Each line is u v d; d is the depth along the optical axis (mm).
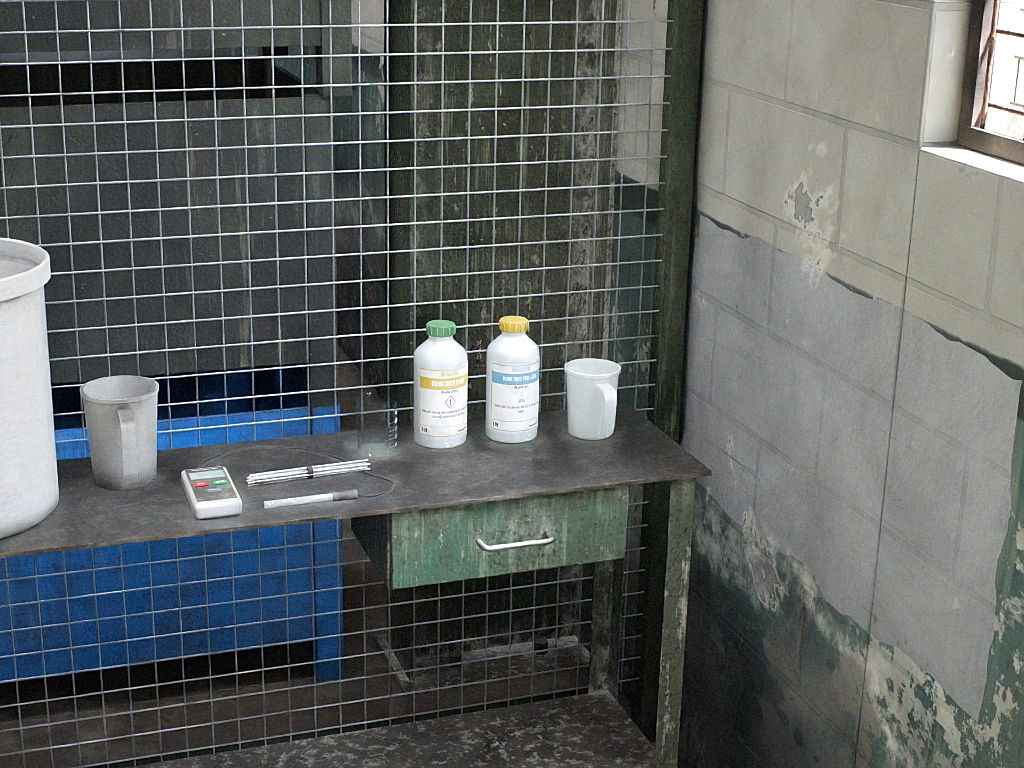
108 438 2514
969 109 2269
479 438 2813
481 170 3348
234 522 2442
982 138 2246
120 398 2607
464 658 3672
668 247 2999
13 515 2356
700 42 2890
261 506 2503
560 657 3687
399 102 3227
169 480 2596
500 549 2576
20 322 2298
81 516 2450
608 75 3306
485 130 3323
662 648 2794
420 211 3330
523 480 2631
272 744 2951
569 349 3550
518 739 2988
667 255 3003
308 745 2951
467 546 2600
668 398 3101
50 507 2433
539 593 3723
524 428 2786
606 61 3309
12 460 2333
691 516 2728
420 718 3168
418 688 3536
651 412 3131
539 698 3249
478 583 3658
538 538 2641
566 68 3341
